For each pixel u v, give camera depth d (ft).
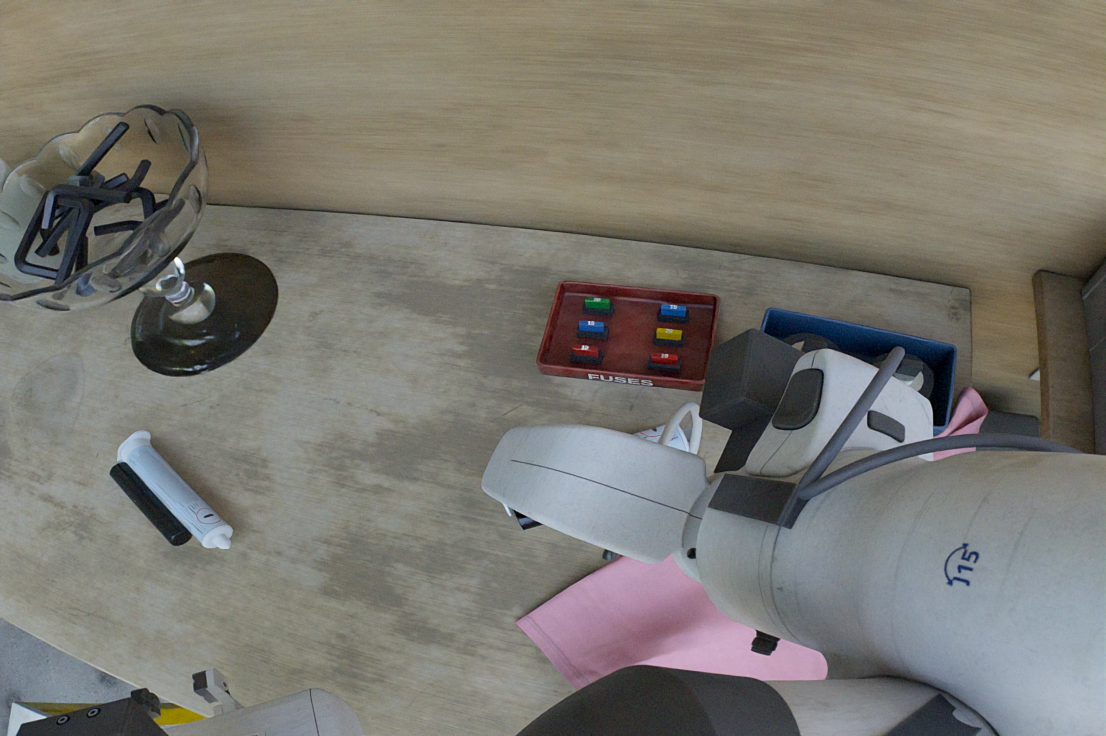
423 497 1.789
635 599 1.593
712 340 1.842
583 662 1.493
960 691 0.511
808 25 1.230
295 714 1.032
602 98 1.586
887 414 0.872
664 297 1.967
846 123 1.465
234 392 2.014
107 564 1.773
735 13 1.250
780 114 1.496
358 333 2.066
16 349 2.231
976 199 1.568
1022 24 1.052
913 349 1.729
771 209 1.840
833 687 0.533
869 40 1.221
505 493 0.987
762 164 1.678
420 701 1.521
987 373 2.378
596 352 1.861
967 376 1.776
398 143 1.916
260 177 2.225
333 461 1.867
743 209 1.871
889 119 1.413
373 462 1.853
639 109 1.595
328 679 1.566
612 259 2.095
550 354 1.945
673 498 0.955
